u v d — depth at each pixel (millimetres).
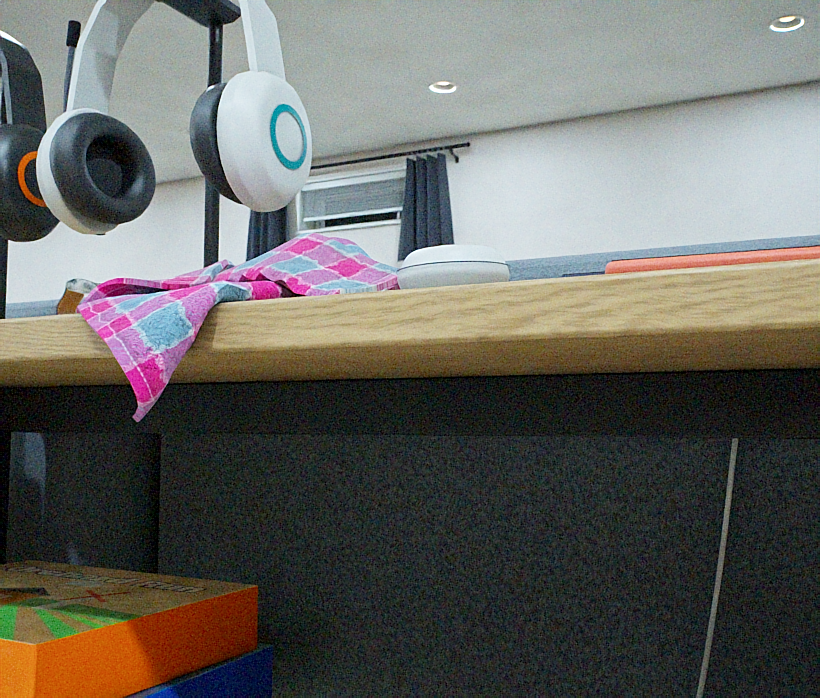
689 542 637
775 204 4400
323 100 4631
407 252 5175
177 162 5748
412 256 425
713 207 4533
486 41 3909
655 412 595
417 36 3857
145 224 6271
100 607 618
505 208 5048
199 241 6036
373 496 751
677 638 635
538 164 4981
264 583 798
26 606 621
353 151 5515
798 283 311
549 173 4947
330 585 766
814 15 3660
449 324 370
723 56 4073
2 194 668
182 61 4124
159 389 409
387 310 384
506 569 693
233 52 4024
